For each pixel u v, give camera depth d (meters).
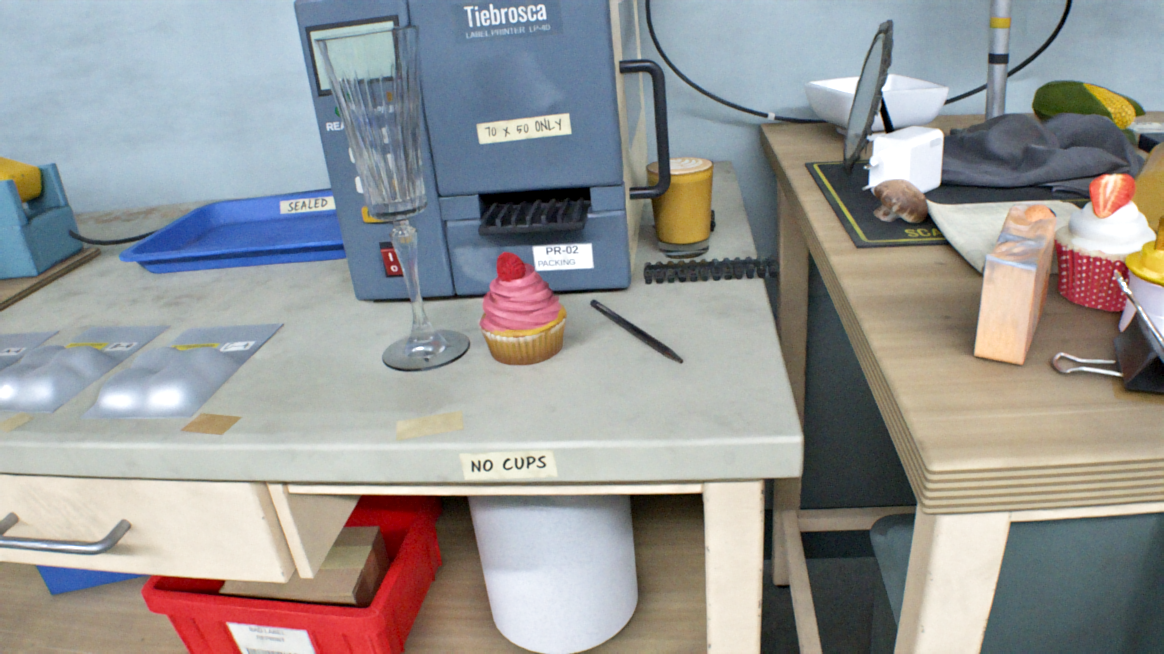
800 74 1.035
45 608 1.130
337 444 0.489
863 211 0.653
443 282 0.673
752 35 1.021
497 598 0.996
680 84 1.059
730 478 0.465
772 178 1.101
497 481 0.485
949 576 0.393
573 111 0.599
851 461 1.289
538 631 0.978
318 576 1.036
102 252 0.975
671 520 1.226
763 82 1.045
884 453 1.275
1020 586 0.842
